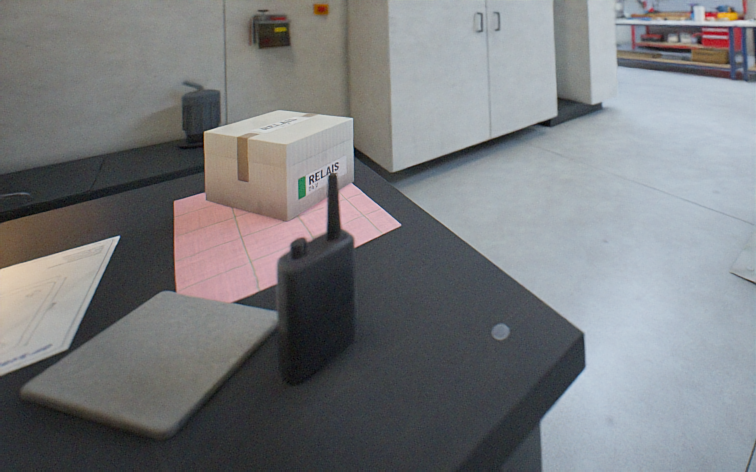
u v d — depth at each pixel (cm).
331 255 31.3
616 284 124.1
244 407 27.5
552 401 29.7
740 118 295.6
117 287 39.9
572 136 264.4
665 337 104.1
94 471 23.8
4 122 142.5
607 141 253.1
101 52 160.5
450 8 214.4
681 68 523.8
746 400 87.2
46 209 118.3
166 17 175.2
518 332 33.2
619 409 85.9
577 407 86.5
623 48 772.0
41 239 48.9
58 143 151.3
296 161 53.0
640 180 196.4
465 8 221.8
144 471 23.8
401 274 40.9
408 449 24.6
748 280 124.0
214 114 169.3
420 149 197.3
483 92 228.3
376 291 38.5
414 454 24.3
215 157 56.8
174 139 175.2
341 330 31.7
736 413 84.5
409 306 36.4
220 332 33.0
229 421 26.6
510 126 242.4
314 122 61.3
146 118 169.1
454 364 30.4
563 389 30.7
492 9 236.3
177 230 50.0
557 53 332.6
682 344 101.8
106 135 160.4
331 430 25.8
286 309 29.1
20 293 39.3
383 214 52.7
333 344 31.1
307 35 216.2
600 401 87.7
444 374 29.6
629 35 838.7
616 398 88.3
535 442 32.3
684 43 680.0
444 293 38.0
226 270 42.0
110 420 26.4
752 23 418.3
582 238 149.0
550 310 35.6
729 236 148.0
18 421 26.9
